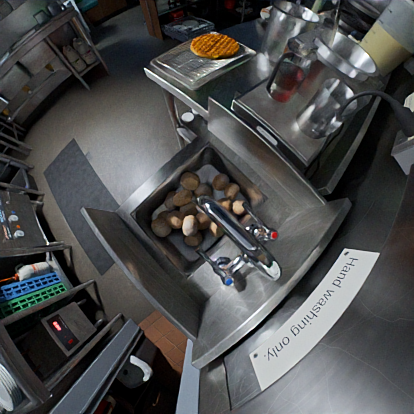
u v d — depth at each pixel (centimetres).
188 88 40.6
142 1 112.3
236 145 35.9
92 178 128.2
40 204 120.9
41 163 132.9
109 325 89.9
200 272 34.8
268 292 19.5
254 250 13.6
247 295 23.1
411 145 10.6
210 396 11.9
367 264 11.7
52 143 136.6
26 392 23.1
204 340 20.0
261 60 43.1
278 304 19.4
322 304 13.2
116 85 146.9
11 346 31.2
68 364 47.0
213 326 22.0
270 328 16.5
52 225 121.8
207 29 140.9
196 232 42.9
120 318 109.2
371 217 15.7
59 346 60.2
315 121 24.0
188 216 42.4
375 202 16.6
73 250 118.2
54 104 147.1
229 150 39.3
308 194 27.1
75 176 128.7
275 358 11.8
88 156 132.3
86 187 126.9
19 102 114.2
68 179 128.4
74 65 115.1
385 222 13.0
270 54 41.0
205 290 34.1
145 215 45.2
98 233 24.4
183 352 104.7
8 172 109.4
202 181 52.3
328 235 19.2
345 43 21.6
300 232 25.7
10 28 52.9
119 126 136.7
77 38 112.9
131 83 146.5
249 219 36.6
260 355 13.4
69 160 131.9
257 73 41.8
